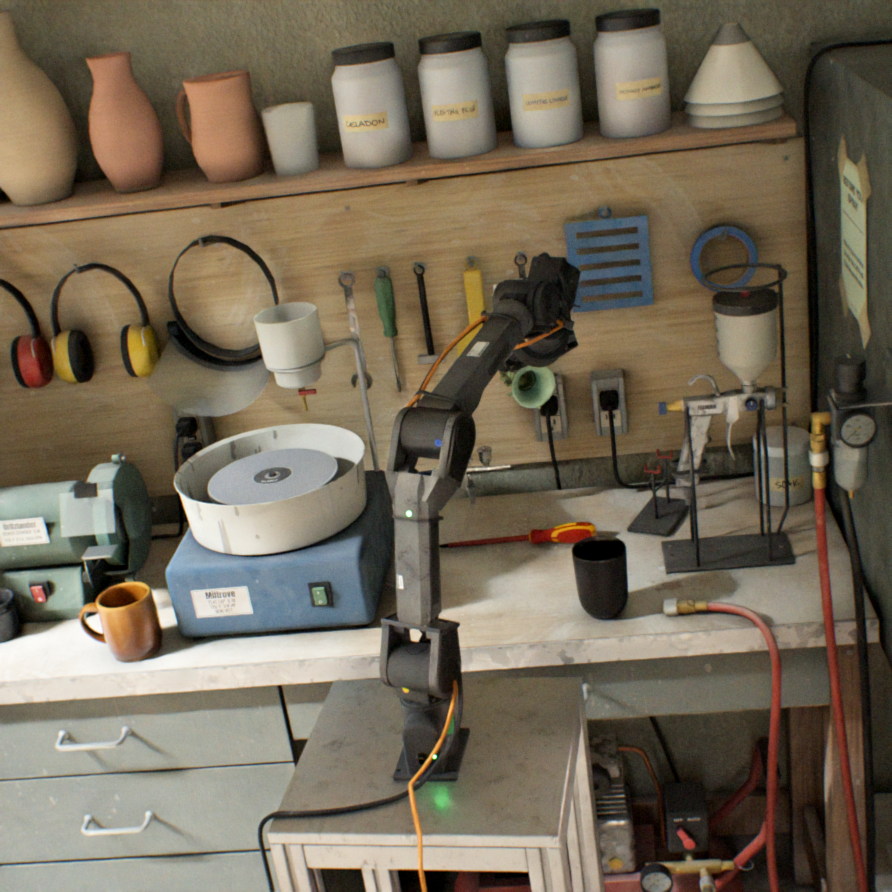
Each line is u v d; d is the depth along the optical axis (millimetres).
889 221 1532
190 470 2015
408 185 1914
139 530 2056
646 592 1904
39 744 1979
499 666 1836
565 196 2060
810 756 2402
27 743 1980
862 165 1638
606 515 2144
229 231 2121
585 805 1770
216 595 1896
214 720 1938
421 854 1459
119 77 1911
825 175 1909
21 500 2028
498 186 2061
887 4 1927
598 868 1813
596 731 2490
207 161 1929
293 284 2150
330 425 2074
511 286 1713
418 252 2114
